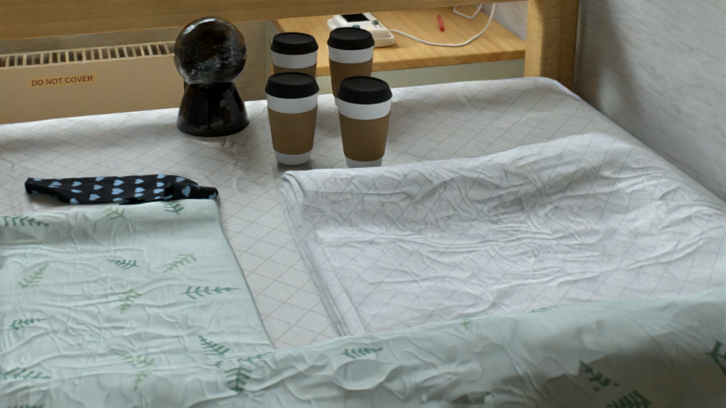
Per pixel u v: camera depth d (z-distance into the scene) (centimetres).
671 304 77.6
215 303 96.8
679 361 72.8
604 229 106.4
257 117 143.7
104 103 198.9
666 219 105.1
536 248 103.1
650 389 71.7
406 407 71.4
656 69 143.0
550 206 110.7
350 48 141.1
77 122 143.0
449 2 157.5
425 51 175.3
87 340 91.4
